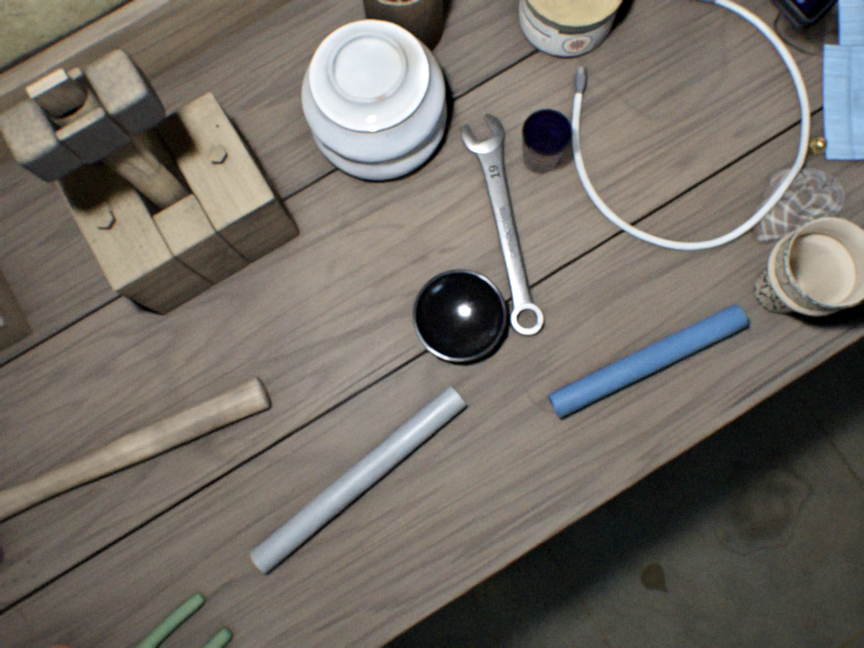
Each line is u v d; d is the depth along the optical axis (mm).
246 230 665
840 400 1538
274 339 726
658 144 751
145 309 736
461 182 750
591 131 756
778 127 750
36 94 461
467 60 776
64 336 734
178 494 701
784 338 709
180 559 689
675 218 735
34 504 704
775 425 1533
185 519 696
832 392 1541
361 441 704
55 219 758
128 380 723
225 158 643
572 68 770
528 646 1468
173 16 721
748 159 744
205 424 690
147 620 680
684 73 764
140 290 653
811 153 738
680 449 693
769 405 1541
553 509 686
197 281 704
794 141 746
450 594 675
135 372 725
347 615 675
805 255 676
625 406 702
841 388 1542
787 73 760
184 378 722
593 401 689
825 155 742
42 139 483
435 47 776
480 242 738
